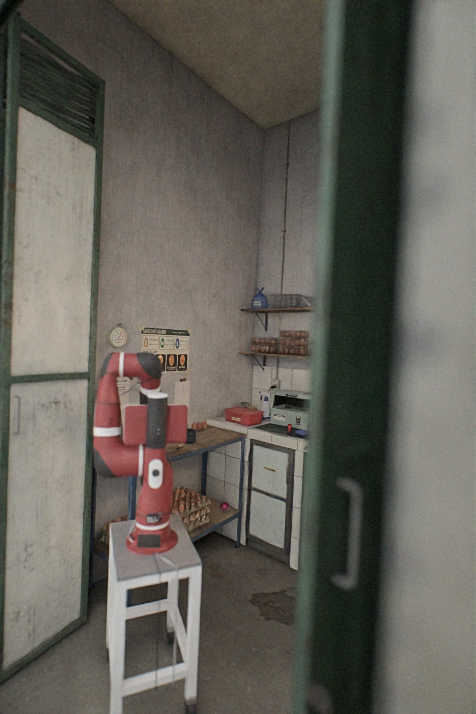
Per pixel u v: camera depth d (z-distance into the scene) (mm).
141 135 2255
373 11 666
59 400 1672
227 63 2465
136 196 2250
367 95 664
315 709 634
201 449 2249
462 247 235
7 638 1529
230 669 1627
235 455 2669
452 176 239
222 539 2687
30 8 1741
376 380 744
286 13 2071
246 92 2743
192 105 2566
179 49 2364
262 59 2416
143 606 1702
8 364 1461
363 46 644
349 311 658
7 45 1538
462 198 236
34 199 1528
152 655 1681
